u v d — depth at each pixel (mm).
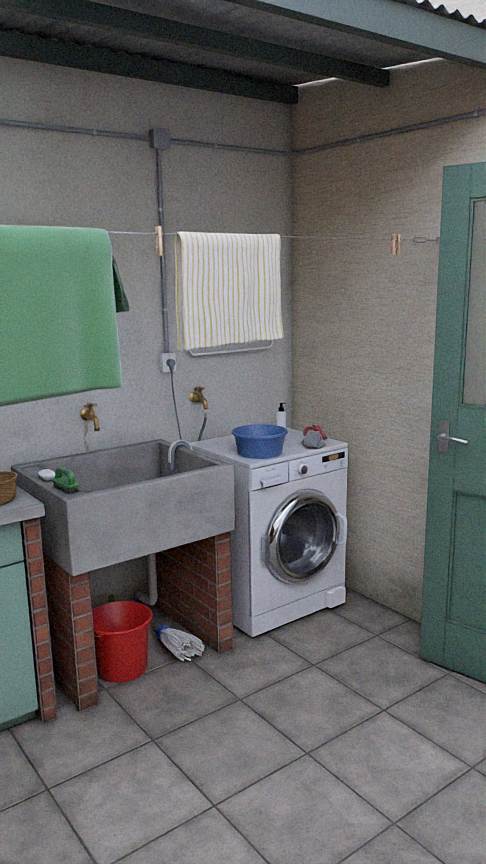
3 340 1483
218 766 2364
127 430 3234
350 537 3605
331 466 3270
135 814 2161
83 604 2588
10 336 1494
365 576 3558
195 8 2242
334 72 2779
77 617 2588
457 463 2703
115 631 3042
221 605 3003
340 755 2407
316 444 3198
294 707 2677
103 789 2268
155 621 3359
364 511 3492
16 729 2577
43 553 2743
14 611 2463
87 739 2514
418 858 1980
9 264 1467
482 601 2754
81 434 3097
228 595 3023
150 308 3194
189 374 3387
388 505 3352
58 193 2843
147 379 3250
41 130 2758
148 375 3250
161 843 2049
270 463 3037
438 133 2811
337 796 2220
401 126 2953
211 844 2042
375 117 3058
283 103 3438
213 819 2135
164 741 2496
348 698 2728
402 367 3149
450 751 2419
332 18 1923
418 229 2962
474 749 2426
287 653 3057
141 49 2821
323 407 3620
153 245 3146
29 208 2784
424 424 3097
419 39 2138
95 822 2132
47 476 2696
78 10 2135
